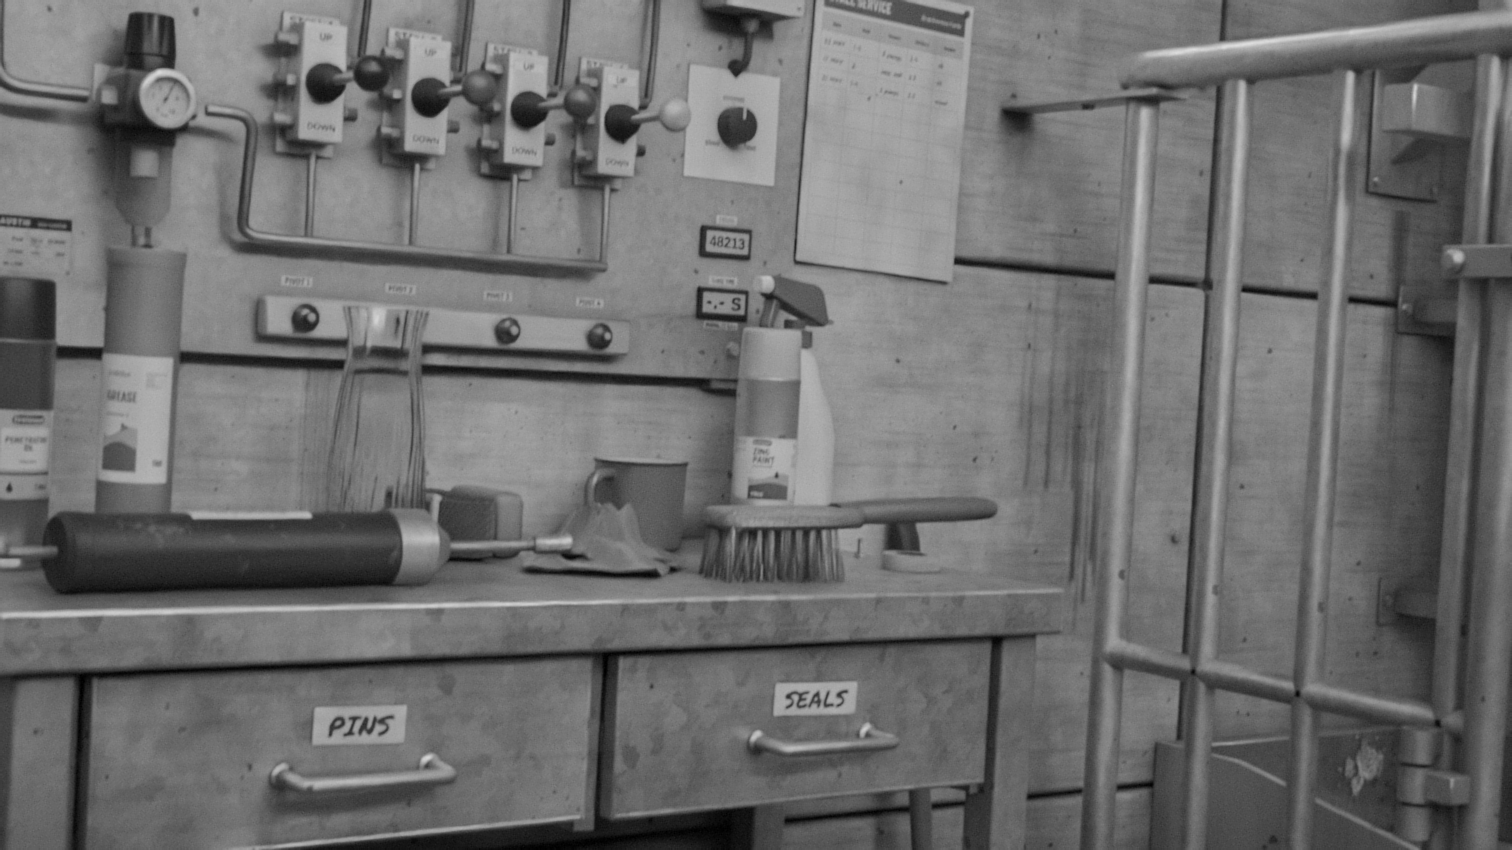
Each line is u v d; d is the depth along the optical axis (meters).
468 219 1.889
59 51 1.670
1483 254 1.761
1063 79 2.334
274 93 1.776
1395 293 2.683
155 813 1.359
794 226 2.099
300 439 1.832
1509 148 1.759
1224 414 2.028
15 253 1.659
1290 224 2.563
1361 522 2.672
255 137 1.729
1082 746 2.408
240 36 1.755
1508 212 1.758
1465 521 1.798
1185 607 2.511
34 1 1.656
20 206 1.659
